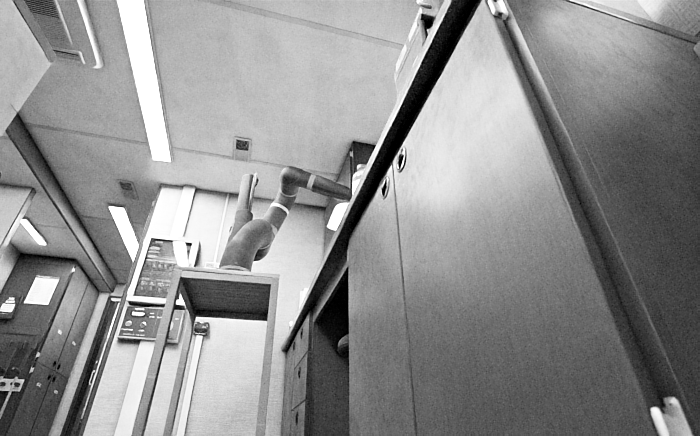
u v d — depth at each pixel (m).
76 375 4.270
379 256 0.982
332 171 3.104
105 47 2.157
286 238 3.254
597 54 0.584
